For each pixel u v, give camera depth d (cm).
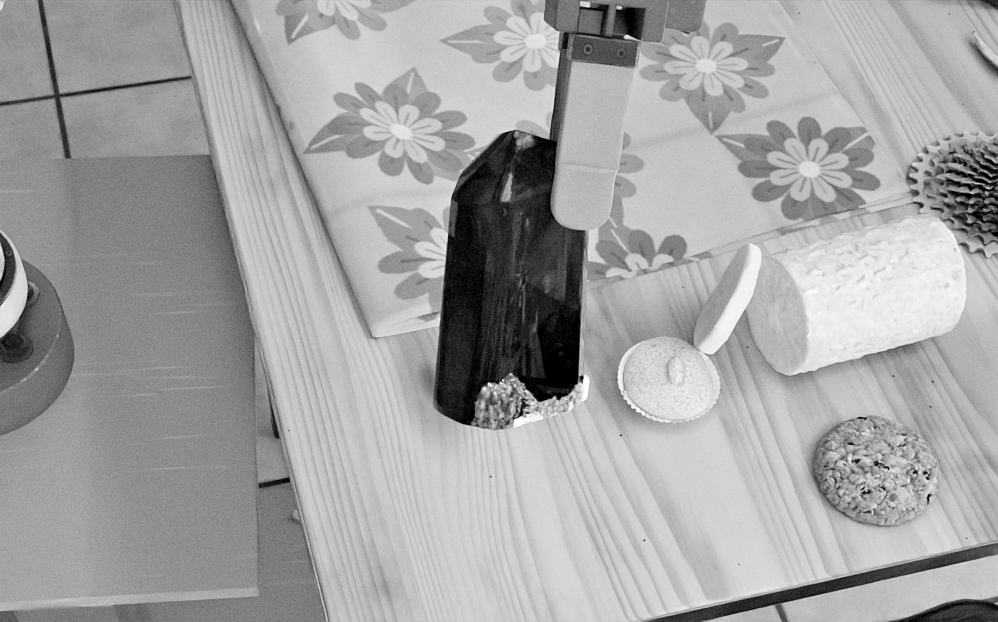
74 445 100.6
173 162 114.9
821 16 110.8
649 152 101.8
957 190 100.1
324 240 96.3
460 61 105.5
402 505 85.9
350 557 83.9
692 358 90.7
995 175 98.0
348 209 96.0
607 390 91.2
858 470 87.0
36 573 95.3
